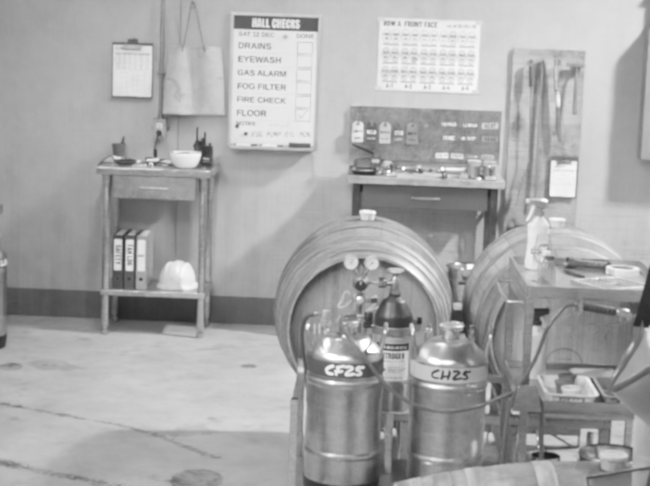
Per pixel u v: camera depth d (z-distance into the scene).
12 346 8.043
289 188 8.697
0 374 7.435
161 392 7.202
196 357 7.945
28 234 8.774
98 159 8.700
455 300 8.443
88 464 6.040
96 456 6.151
